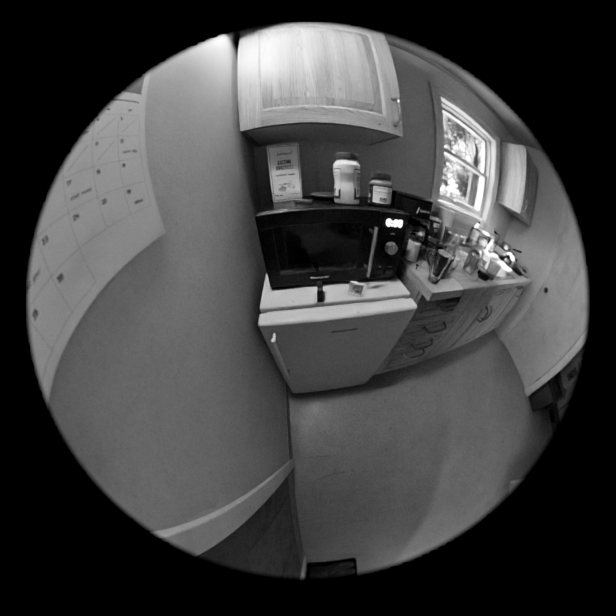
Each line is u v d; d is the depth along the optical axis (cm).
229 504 9.5
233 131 28.3
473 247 78.8
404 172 61.8
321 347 57.5
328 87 18.2
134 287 10.4
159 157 9.0
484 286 43.5
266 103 22.4
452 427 61.9
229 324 35.2
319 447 74.3
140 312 11.2
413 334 67.3
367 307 48.6
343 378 86.0
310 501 43.5
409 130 41.5
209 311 27.0
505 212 59.9
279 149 39.9
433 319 60.9
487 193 57.8
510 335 84.4
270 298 53.5
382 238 45.4
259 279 67.5
